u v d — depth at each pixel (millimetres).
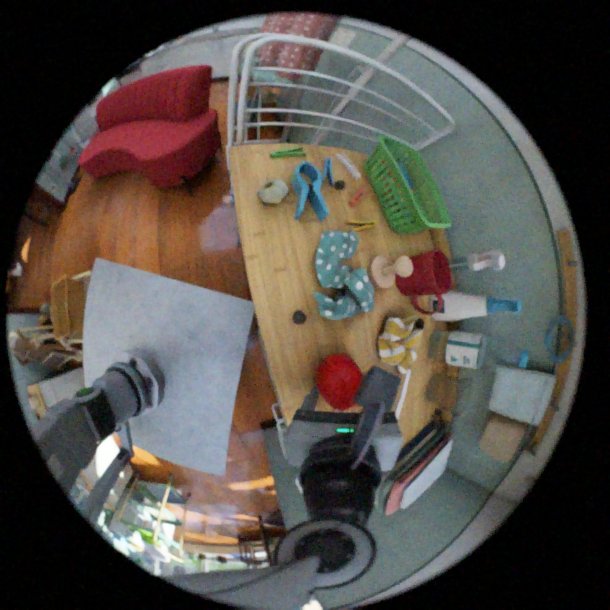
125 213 772
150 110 320
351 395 227
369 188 317
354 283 233
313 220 282
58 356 390
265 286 264
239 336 427
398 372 339
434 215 306
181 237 923
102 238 717
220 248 995
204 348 403
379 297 319
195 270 958
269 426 1016
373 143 421
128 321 341
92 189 585
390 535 197
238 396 1033
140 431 335
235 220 666
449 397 386
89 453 72
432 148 246
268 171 260
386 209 309
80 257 639
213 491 949
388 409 89
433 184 268
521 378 139
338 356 256
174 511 792
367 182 316
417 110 197
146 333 358
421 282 266
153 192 832
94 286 296
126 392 234
